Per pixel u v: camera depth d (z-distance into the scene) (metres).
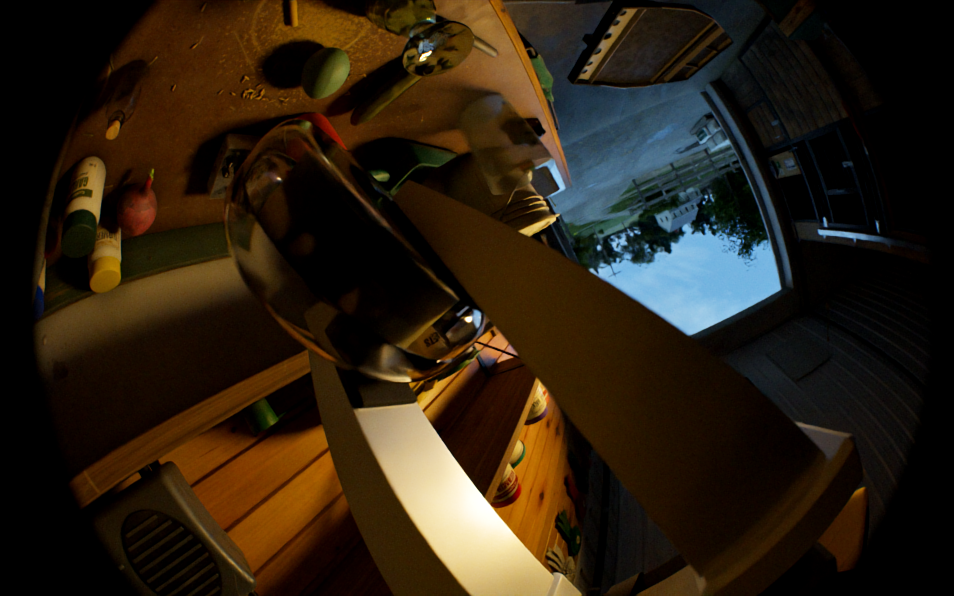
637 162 6.302
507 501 0.521
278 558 0.229
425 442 0.055
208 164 0.226
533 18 0.933
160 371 0.205
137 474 0.100
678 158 8.158
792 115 1.059
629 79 0.784
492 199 0.713
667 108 2.830
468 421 0.735
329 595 0.224
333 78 0.207
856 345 1.024
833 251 1.776
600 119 2.732
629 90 2.099
